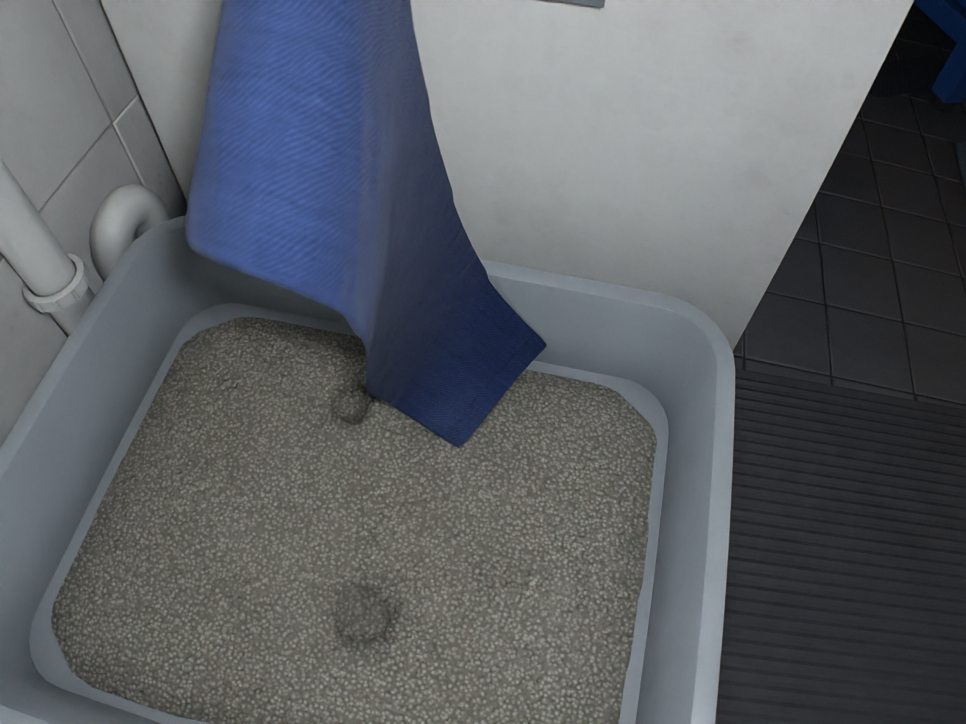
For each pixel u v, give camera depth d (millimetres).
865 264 775
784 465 622
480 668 466
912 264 781
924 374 690
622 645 480
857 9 361
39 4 470
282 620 480
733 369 504
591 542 520
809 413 653
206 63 497
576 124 482
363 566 506
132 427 560
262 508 525
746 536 581
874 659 522
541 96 468
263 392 585
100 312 515
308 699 449
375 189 266
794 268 765
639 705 451
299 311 625
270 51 212
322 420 572
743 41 397
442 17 430
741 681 515
